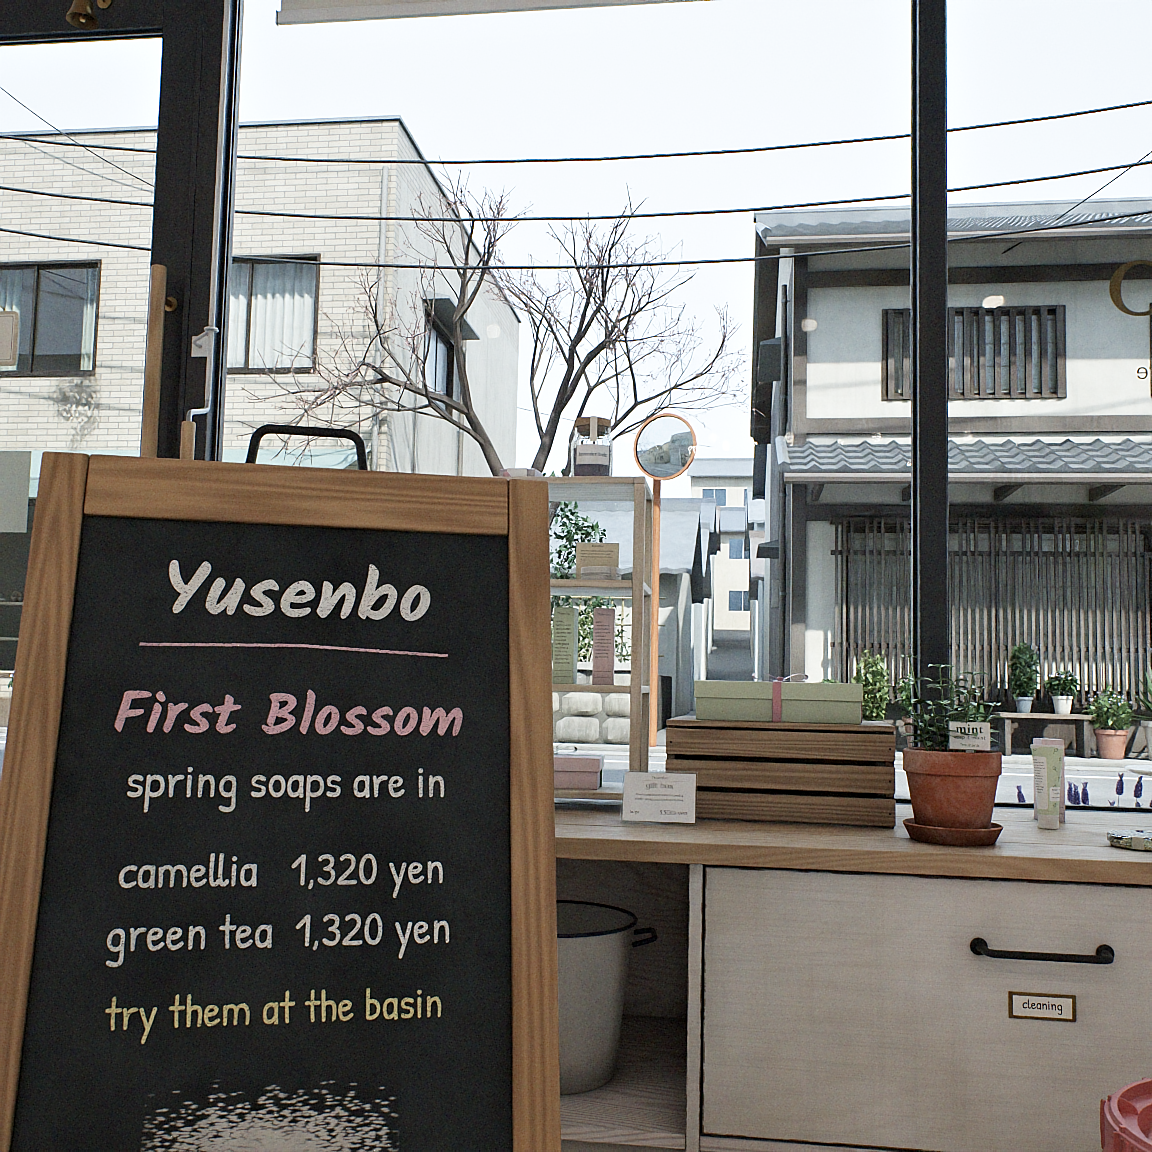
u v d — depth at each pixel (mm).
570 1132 1503
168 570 980
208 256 2326
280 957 907
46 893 886
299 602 995
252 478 1014
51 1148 836
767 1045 1476
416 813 962
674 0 2226
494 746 993
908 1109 1446
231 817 931
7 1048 844
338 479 1031
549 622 1032
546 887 961
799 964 1480
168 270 2354
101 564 970
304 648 985
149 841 912
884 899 1473
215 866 917
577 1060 1618
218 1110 866
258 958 903
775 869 1496
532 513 1061
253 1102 872
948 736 1594
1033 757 1762
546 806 981
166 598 973
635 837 1535
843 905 1479
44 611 943
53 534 963
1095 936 1435
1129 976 1425
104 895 894
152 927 894
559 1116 910
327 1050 894
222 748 945
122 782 921
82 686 937
